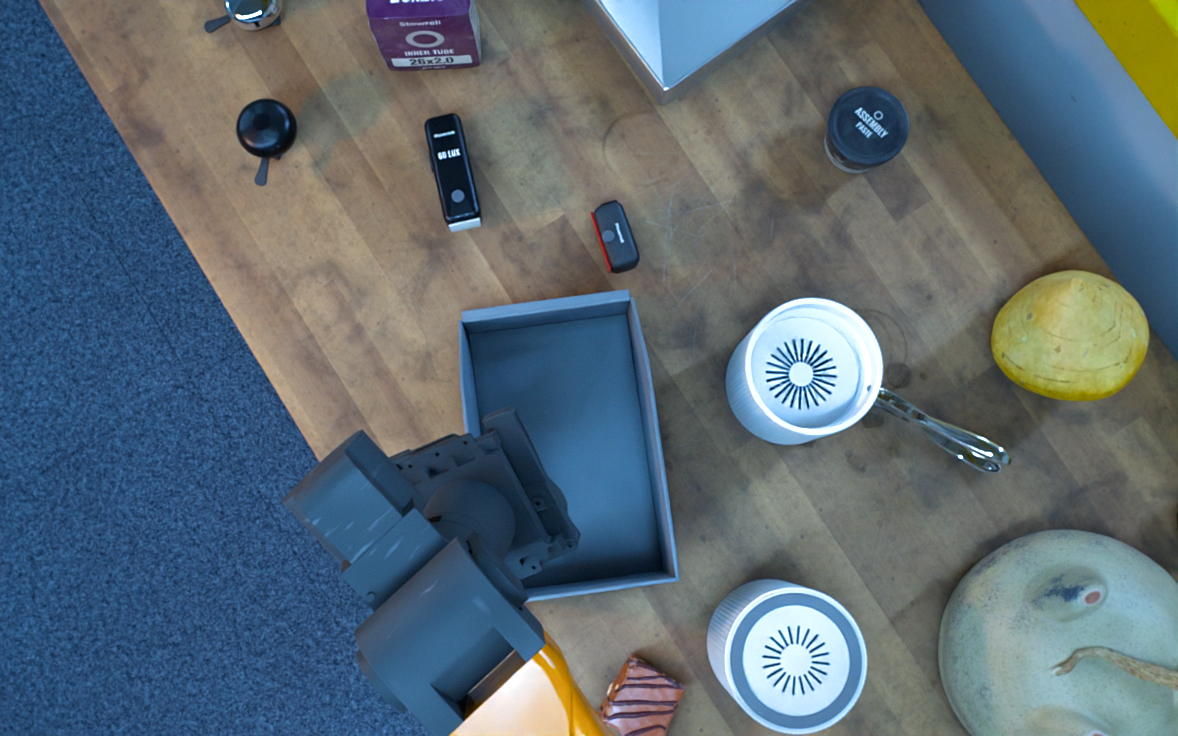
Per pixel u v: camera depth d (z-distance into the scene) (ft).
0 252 5.980
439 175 3.187
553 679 1.667
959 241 3.302
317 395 3.238
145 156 3.335
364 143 3.341
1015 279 3.287
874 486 3.205
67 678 5.680
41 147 6.059
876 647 3.144
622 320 3.254
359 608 5.729
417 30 3.091
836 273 3.289
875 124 3.190
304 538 5.777
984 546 3.182
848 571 3.172
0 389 5.880
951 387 3.244
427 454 2.221
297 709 5.661
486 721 1.655
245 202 3.316
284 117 3.174
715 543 3.182
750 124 3.350
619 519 3.176
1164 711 2.749
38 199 6.019
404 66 3.332
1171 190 3.404
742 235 3.304
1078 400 3.056
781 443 3.181
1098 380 2.982
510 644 1.700
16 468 5.824
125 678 5.680
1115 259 3.885
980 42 3.870
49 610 5.726
